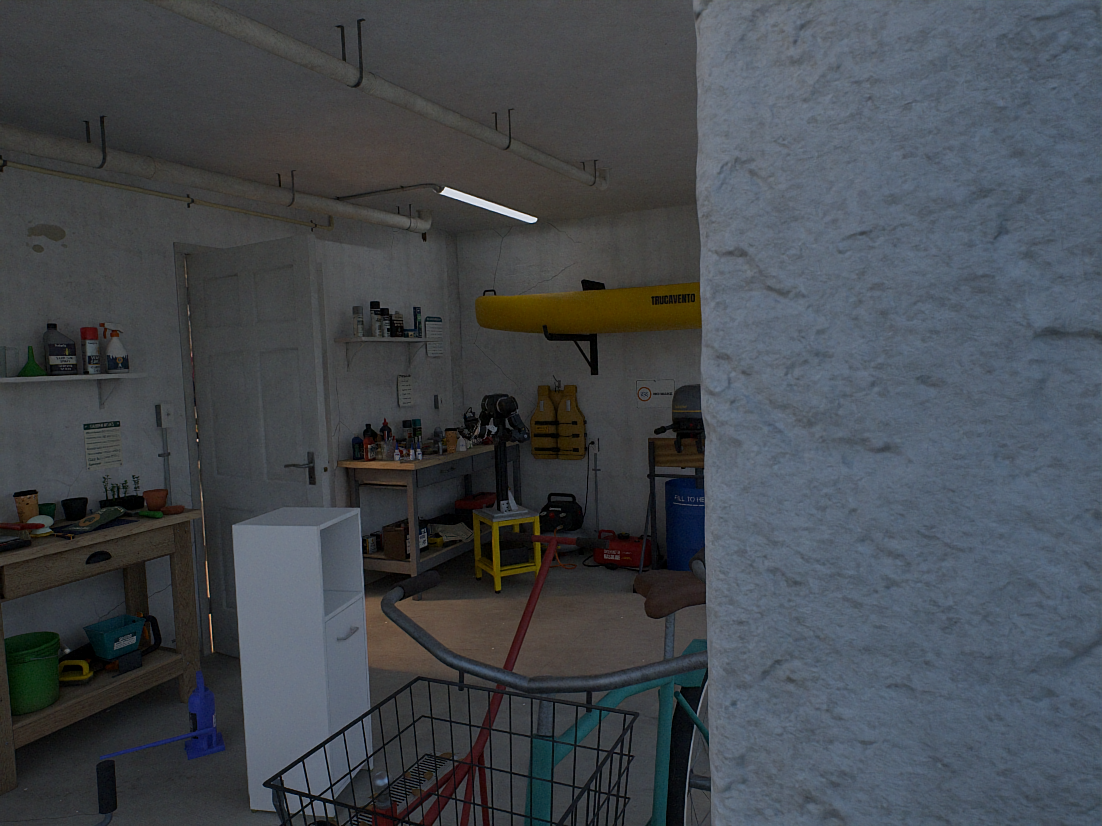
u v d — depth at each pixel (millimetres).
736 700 407
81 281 3279
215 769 2749
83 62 2462
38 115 2945
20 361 3053
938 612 360
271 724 2430
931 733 365
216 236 3920
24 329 3067
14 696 2732
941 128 343
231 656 3828
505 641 3895
